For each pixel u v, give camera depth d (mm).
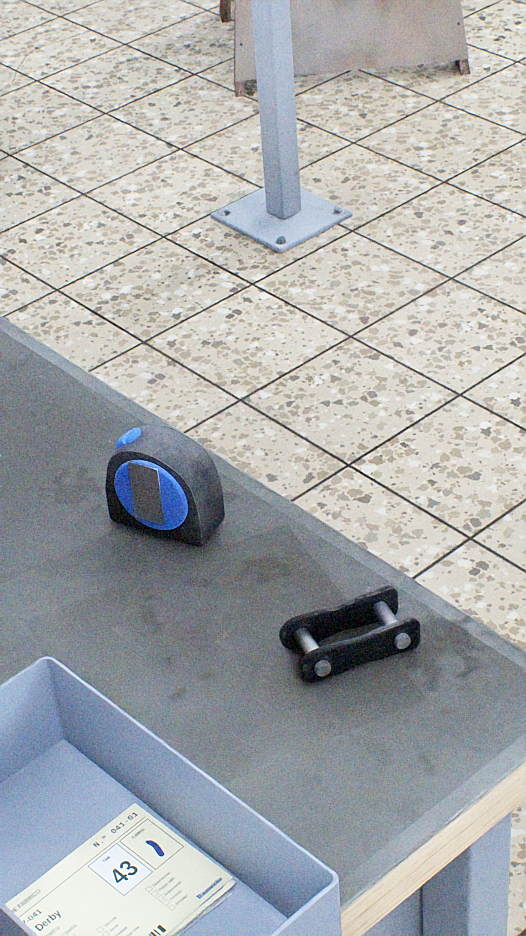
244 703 958
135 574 1052
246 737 937
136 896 845
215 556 1061
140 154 3408
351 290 2947
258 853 819
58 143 3471
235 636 1002
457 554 2376
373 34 3553
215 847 854
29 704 903
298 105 3538
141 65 3749
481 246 3036
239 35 3536
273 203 3136
